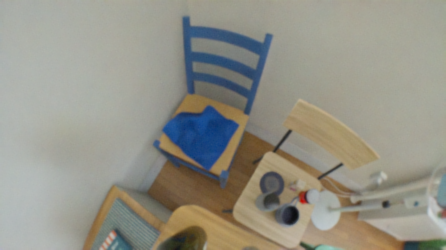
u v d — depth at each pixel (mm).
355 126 684
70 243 454
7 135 135
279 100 864
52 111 281
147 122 799
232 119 859
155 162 1068
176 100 970
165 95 837
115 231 561
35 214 257
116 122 585
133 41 458
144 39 499
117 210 618
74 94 340
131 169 831
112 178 692
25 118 190
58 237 375
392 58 320
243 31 600
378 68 390
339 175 1130
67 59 260
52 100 268
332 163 1072
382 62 361
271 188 730
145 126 798
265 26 532
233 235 393
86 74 351
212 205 1116
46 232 307
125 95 567
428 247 545
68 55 257
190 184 1162
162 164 1177
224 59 666
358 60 427
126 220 607
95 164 547
